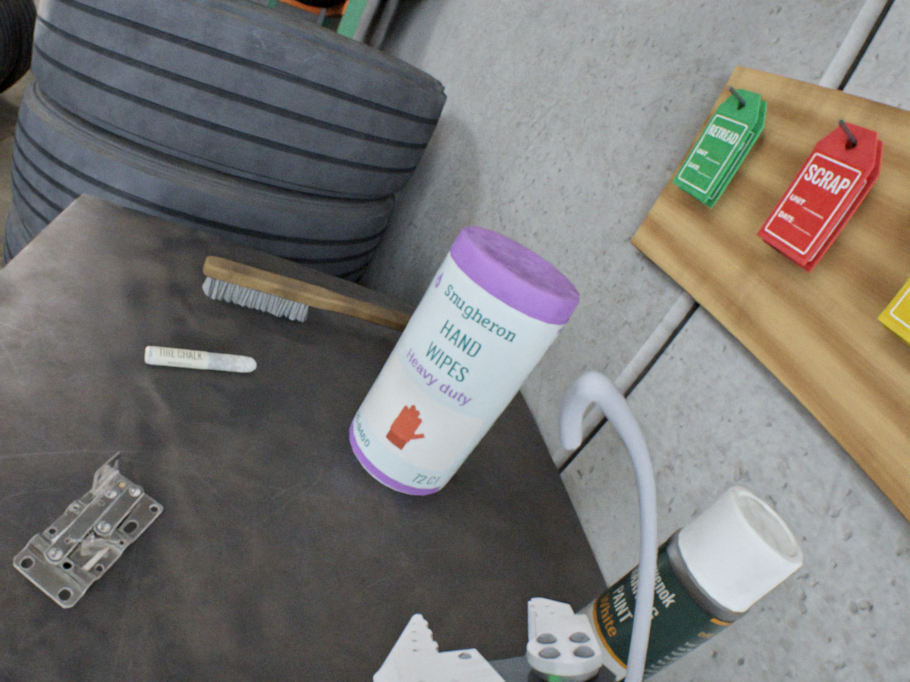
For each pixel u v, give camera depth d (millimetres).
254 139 856
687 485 424
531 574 422
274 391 501
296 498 405
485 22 1293
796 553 219
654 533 100
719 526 239
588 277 659
